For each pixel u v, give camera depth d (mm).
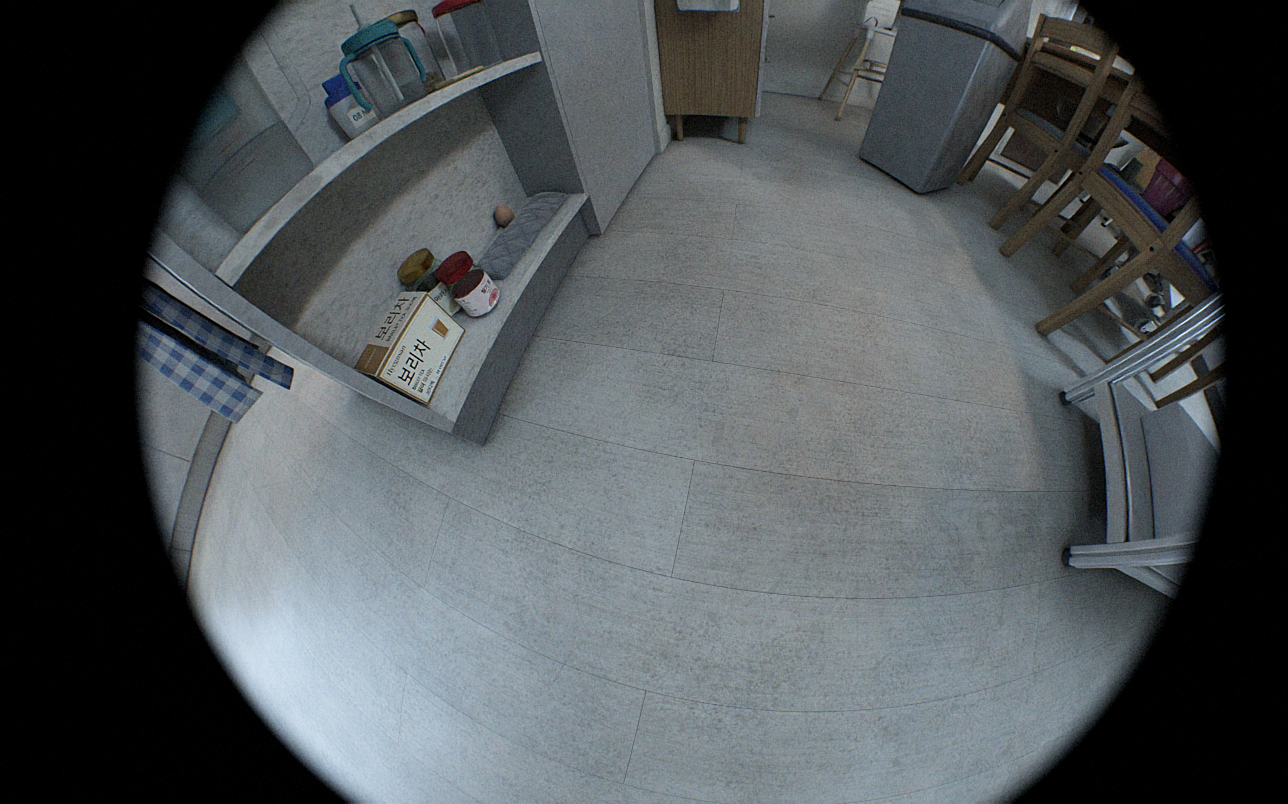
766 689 281
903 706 231
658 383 527
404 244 361
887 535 373
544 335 596
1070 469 353
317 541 366
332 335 270
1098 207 456
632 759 230
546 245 525
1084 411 406
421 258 356
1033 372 477
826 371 519
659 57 754
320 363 174
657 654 318
